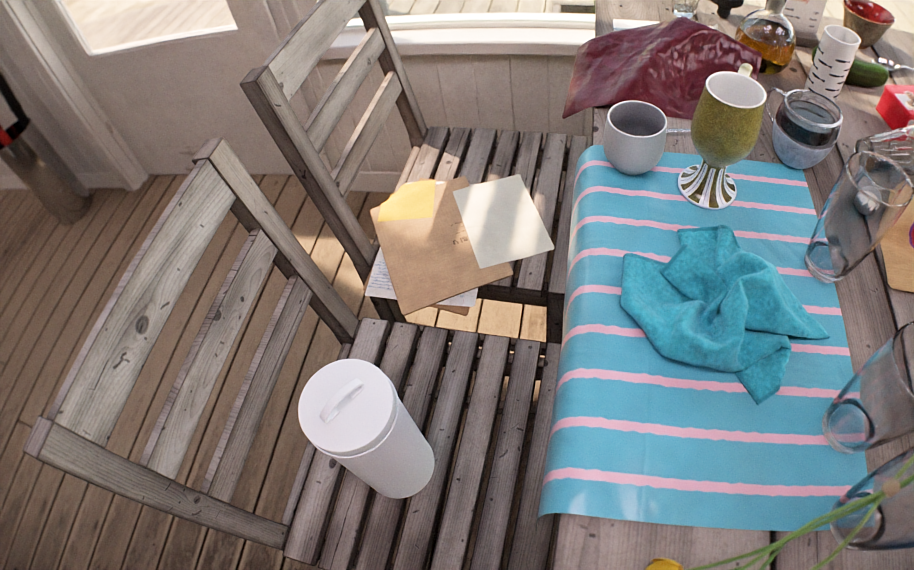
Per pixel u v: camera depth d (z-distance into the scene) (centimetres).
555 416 50.8
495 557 66.9
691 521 40.6
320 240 167.2
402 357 87.5
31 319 163.5
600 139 69.8
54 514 118.1
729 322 47.1
